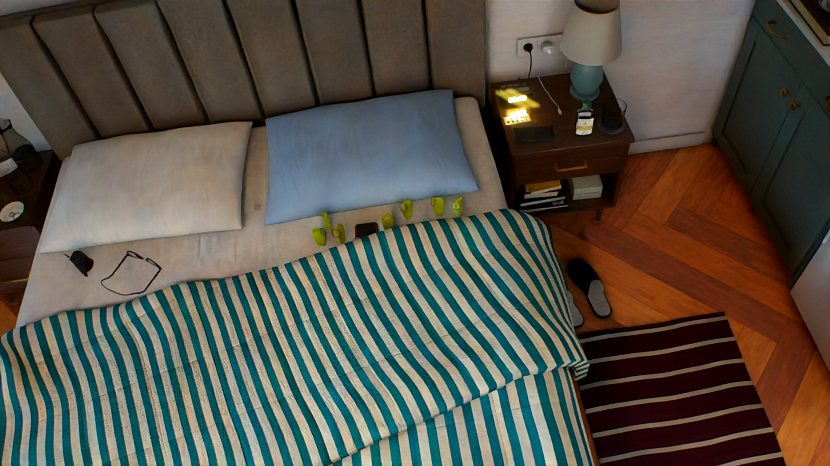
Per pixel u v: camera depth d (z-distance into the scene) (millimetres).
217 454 1615
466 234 1983
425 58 2340
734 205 2756
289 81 2347
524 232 1983
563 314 1880
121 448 1651
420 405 1643
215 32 2154
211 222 2074
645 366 2340
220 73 2282
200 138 2246
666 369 2325
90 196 2109
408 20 2207
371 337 1797
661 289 2536
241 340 1824
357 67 2338
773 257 2578
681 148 2982
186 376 1767
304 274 1921
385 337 1793
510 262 1897
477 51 2343
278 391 1719
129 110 2362
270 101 2413
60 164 2572
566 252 2683
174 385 1753
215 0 2058
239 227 2082
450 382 1674
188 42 2172
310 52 2261
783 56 2259
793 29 2168
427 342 1773
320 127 2211
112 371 1794
